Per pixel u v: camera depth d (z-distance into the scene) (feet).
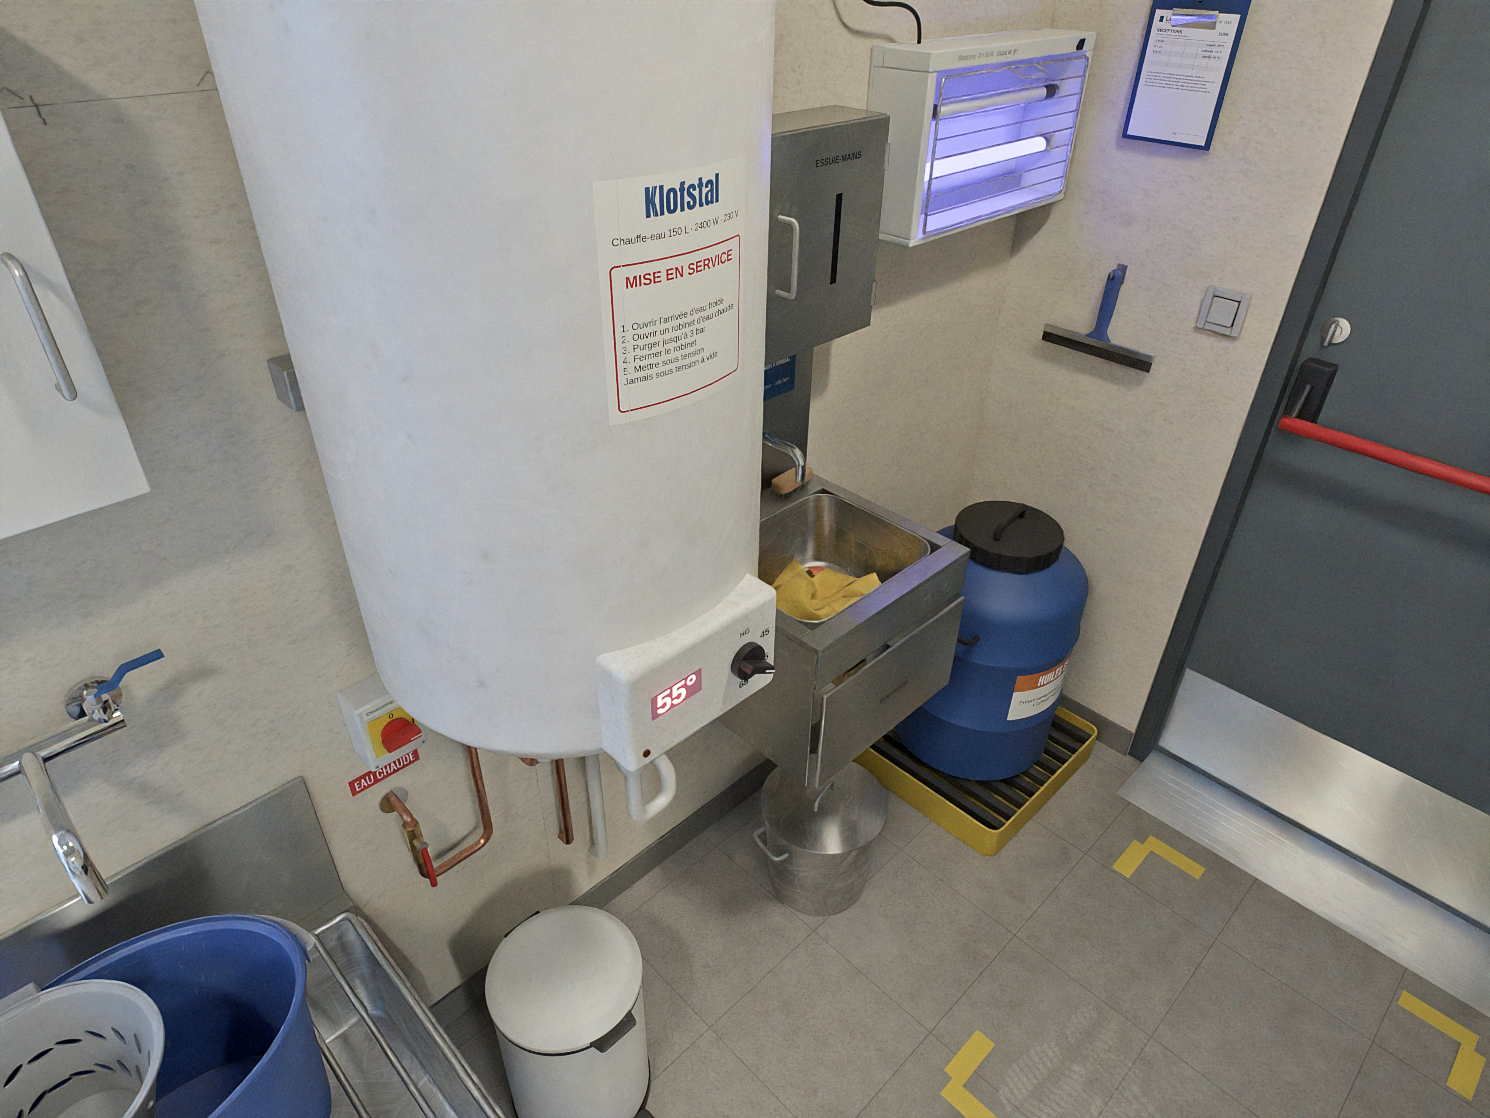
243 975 3.729
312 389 2.747
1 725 3.297
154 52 2.813
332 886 4.667
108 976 3.480
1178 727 7.537
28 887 3.609
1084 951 6.318
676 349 2.619
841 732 5.016
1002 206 5.896
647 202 2.348
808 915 6.524
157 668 3.609
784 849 6.201
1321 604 6.336
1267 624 6.666
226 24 2.177
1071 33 5.590
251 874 4.286
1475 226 4.977
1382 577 5.990
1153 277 6.139
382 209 2.239
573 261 2.336
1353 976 6.189
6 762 3.153
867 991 6.064
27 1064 3.232
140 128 2.866
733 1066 5.656
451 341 2.408
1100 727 7.878
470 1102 4.216
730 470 3.048
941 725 6.970
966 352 6.962
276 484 3.639
